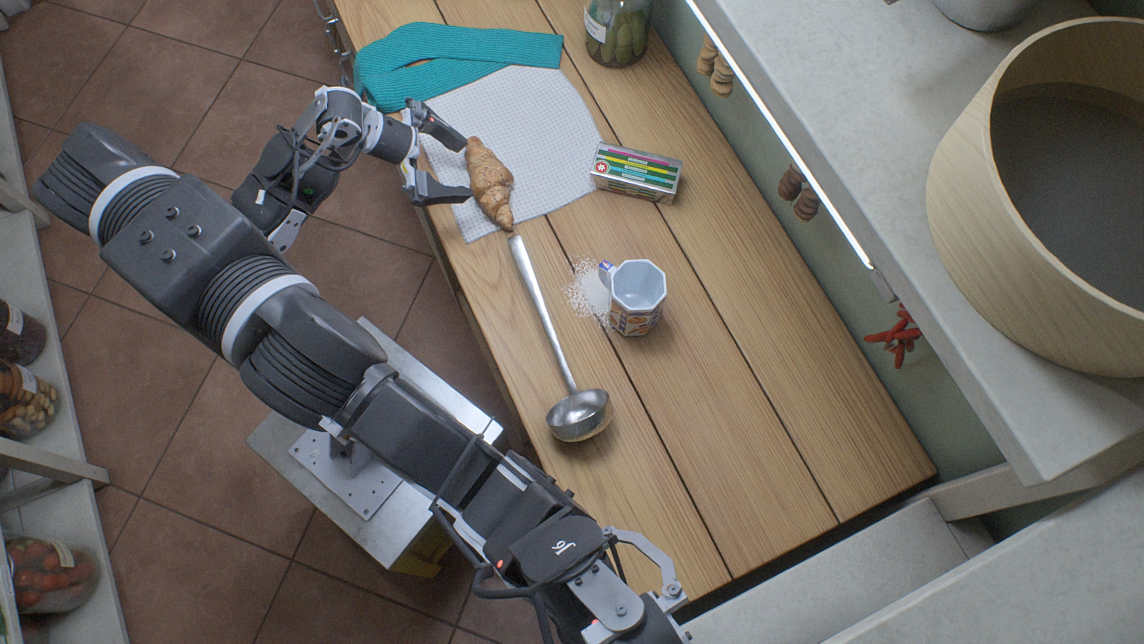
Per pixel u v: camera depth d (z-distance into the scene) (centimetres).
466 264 106.6
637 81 118.5
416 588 170.4
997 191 37.7
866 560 87.3
